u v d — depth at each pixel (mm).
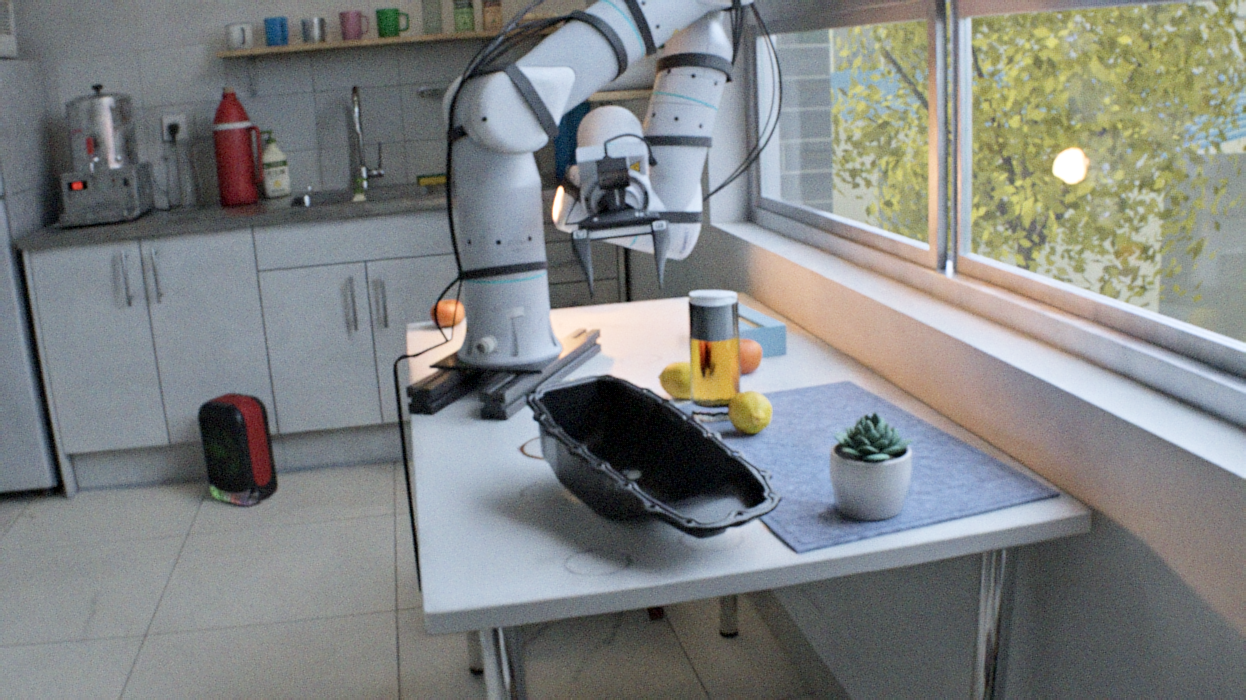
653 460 1206
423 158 3757
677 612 2416
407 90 3691
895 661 1657
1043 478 1197
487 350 1549
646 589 976
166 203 3603
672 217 1626
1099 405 1076
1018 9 1352
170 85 3513
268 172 3558
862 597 1775
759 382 1581
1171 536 972
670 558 1026
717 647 2255
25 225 3147
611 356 1765
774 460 1255
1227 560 892
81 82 3443
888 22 1685
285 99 3609
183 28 3479
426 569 1024
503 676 1023
